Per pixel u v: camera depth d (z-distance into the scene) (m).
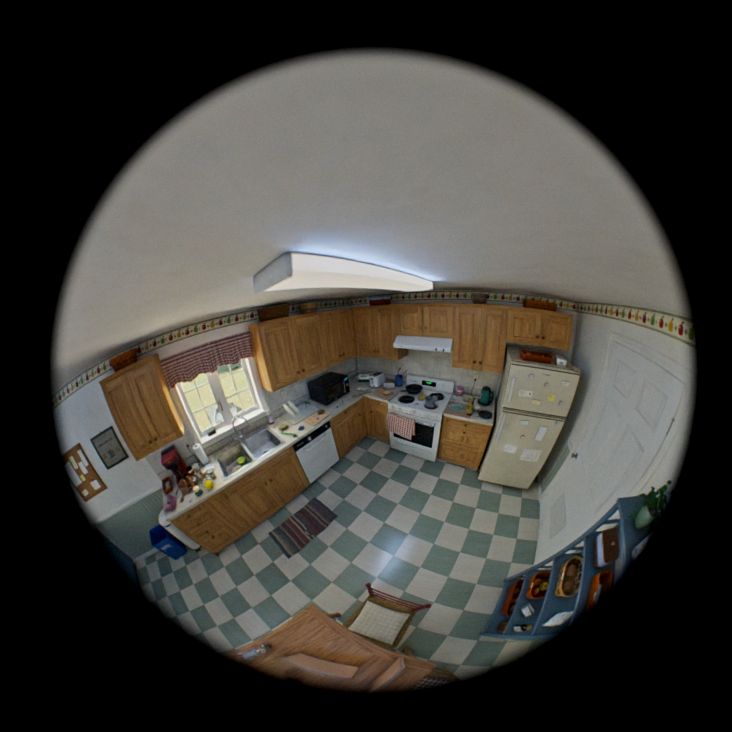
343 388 2.728
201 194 0.077
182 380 1.167
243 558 0.959
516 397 1.425
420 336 2.301
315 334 2.286
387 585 0.907
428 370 2.724
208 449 1.439
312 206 0.202
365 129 0.064
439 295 2.263
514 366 1.368
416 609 0.429
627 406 0.377
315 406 2.513
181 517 0.674
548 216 0.141
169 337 1.042
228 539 1.034
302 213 0.216
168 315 0.538
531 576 0.395
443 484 2.036
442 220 0.273
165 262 0.157
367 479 2.276
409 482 2.160
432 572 0.977
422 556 1.173
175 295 0.351
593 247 0.141
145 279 0.151
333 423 2.366
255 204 0.150
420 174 0.137
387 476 2.302
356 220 0.277
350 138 0.075
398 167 0.126
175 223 0.091
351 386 3.076
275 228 0.243
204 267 0.281
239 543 1.128
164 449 0.970
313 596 0.748
